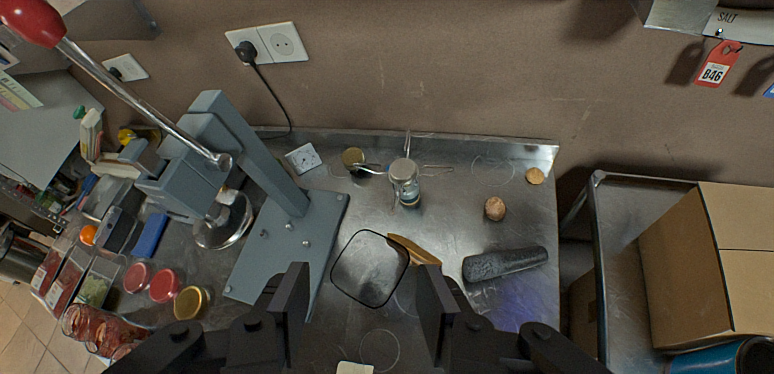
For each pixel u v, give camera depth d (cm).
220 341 7.3
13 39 32.0
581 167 65.3
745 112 39.0
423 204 61.3
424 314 10.9
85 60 20.0
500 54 47.3
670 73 40.0
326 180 70.0
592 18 37.8
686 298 34.3
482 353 6.9
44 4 15.3
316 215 63.6
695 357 31.8
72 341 151.2
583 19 38.4
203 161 36.4
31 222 186.6
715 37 32.1
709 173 54.0
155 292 60.5
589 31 39.6
